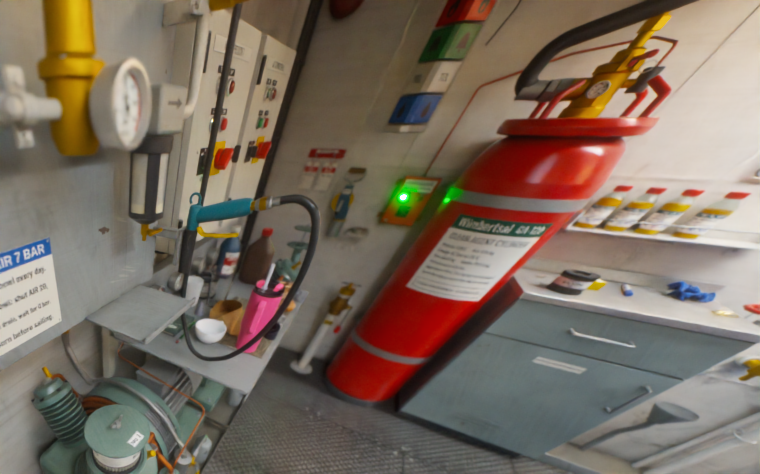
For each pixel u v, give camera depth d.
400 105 1.337
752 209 1.070
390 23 1.314
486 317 1.434
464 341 1.510
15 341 0.471
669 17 0.890
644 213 1.163
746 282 1.147
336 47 1.441
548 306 1.241
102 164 0.460
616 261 1.294
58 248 0.461
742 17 0.928
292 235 1.976
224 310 1.088
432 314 1.454
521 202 1.119
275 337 0.950
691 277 1.210
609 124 0.952
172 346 0.938
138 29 0.408
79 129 0.301
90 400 0.963
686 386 1.359
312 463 1.615
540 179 1.072
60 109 0.290
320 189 1.747
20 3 0.289
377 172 1.584
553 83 1.045
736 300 1.179
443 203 1.343
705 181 1.093
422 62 1.255
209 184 0.760
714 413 1.352
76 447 0.891
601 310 1.163
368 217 1.701
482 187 1.186
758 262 1.114
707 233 1.142
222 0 0.382
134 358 1.565
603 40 1.068
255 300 0.791
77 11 0.252
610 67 0.966
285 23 1.315
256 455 1.658
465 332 1.545
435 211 1.403
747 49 0.946
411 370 1.681
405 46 1.323
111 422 0.509
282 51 0.768
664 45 1.014
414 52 1.317
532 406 1.439
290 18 1.333
